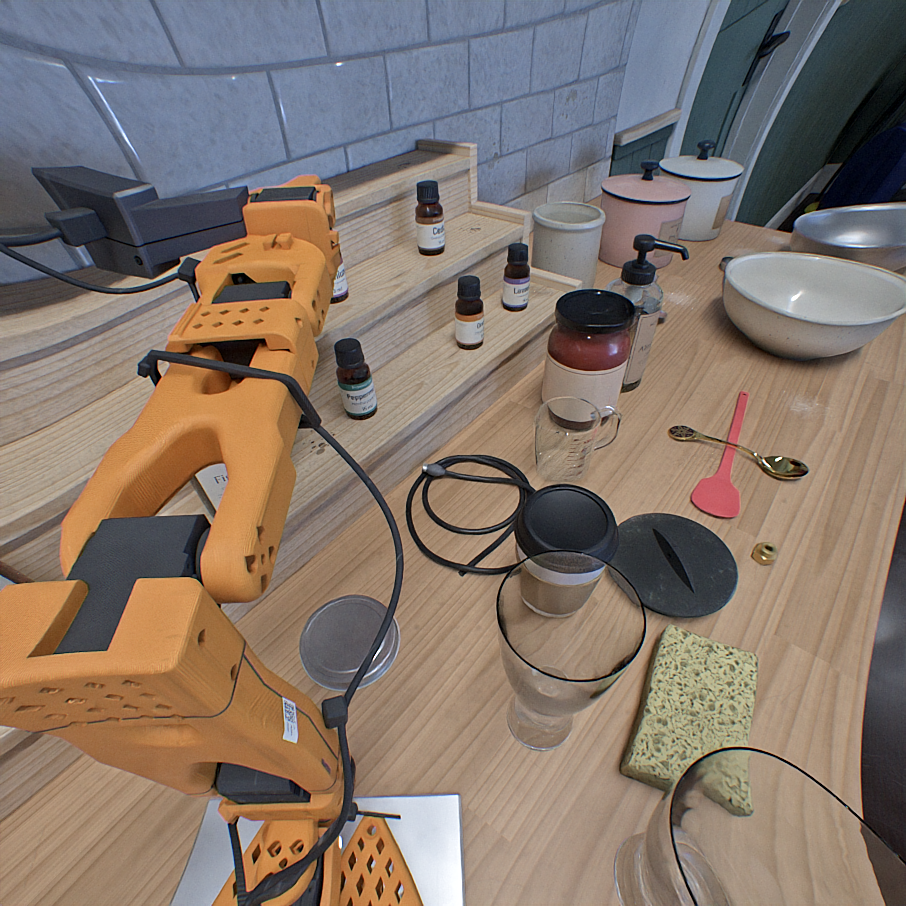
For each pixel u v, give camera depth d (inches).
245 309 8.03
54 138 14.39
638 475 19.11
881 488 18.19
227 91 16.76
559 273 27.07
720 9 43.25
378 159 22.92
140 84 15.20
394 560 16.77
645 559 15.63
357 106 20.72
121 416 14.24
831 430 20.53
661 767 11.11
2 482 12.48
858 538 16.65
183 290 15.53
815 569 15.87
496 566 16.46
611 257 31.64
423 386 19.13
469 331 20.08
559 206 27.70
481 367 19.92
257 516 5.50
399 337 20.15
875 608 14.85
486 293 23.66
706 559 15.55
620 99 38.06
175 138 16.14
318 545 16.89
